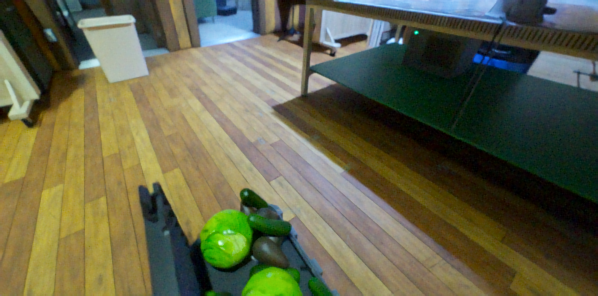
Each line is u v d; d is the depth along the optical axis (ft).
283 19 11.628
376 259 2.735
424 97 4.449
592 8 3.177
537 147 3.232
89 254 2.795
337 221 3.140
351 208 3.306
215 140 4.593
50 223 3.132
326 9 4.501
